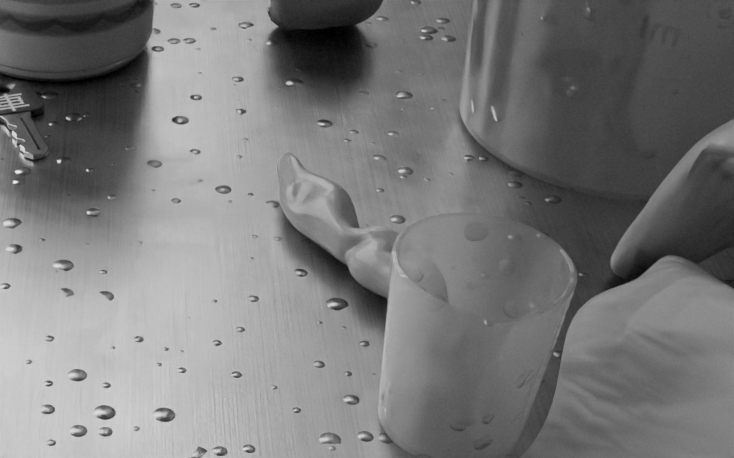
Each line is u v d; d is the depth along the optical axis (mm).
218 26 582
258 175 496
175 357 419
